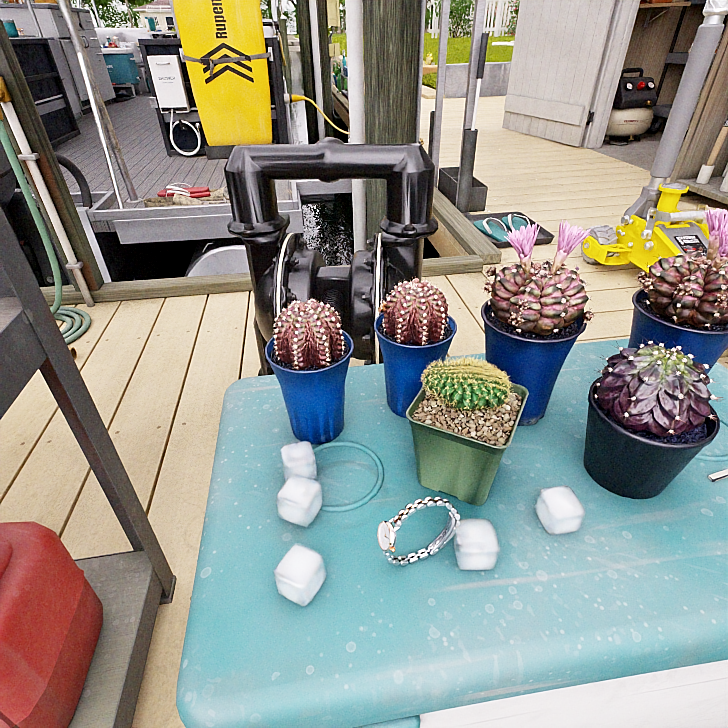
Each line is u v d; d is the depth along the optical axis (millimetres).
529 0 3413
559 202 2295
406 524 371
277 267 802
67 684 502
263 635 305
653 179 1514
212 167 3025
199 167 3028
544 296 384
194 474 911
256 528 371
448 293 1523
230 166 758
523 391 381
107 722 512
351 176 765
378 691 283
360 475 413
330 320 384
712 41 1291
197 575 344
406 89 1831
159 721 588
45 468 932
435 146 2405
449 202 2182
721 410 476
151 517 832
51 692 475
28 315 423
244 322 1391
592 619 310
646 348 354
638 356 351
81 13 5112
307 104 8327
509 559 346
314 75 5114
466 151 1959
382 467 417
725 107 2107
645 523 369
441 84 2251
